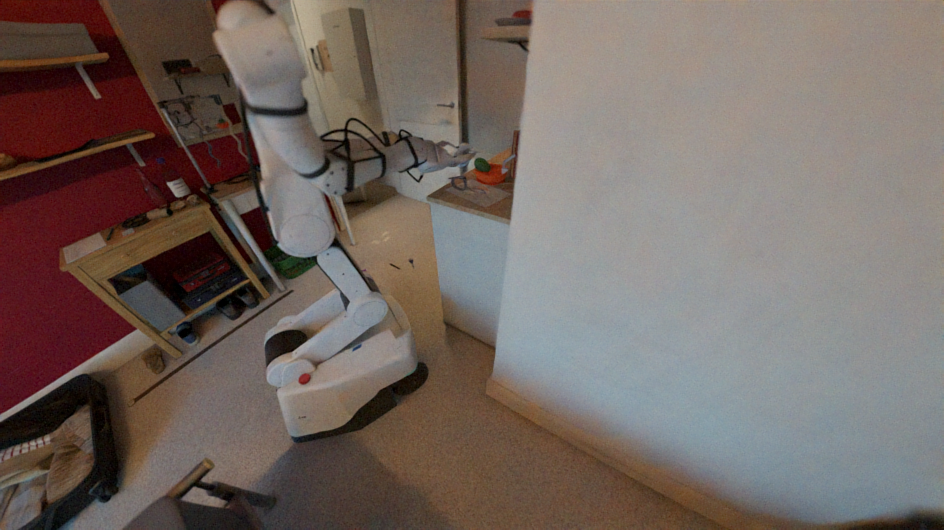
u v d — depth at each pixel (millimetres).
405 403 1171
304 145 470
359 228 2394
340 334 937
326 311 1038
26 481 739
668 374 591
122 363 1252
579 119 403
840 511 519
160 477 884
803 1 216
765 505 653
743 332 442
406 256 2053
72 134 887
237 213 1347
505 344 901
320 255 768
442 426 1095
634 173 404
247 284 1773
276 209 603
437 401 1180
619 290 539
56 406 953
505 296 753
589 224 495
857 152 251
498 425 1099
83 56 758
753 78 272
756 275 383
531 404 1043
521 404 1070
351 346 1080
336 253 797
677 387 597
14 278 844
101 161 997
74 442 866
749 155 314
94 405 971
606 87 360
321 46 2457
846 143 253
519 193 539
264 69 349
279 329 949
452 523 842
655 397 656
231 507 678
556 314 682
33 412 905
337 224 2313
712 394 552
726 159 330
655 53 310
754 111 288
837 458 457
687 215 395
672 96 326
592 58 349
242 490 733
